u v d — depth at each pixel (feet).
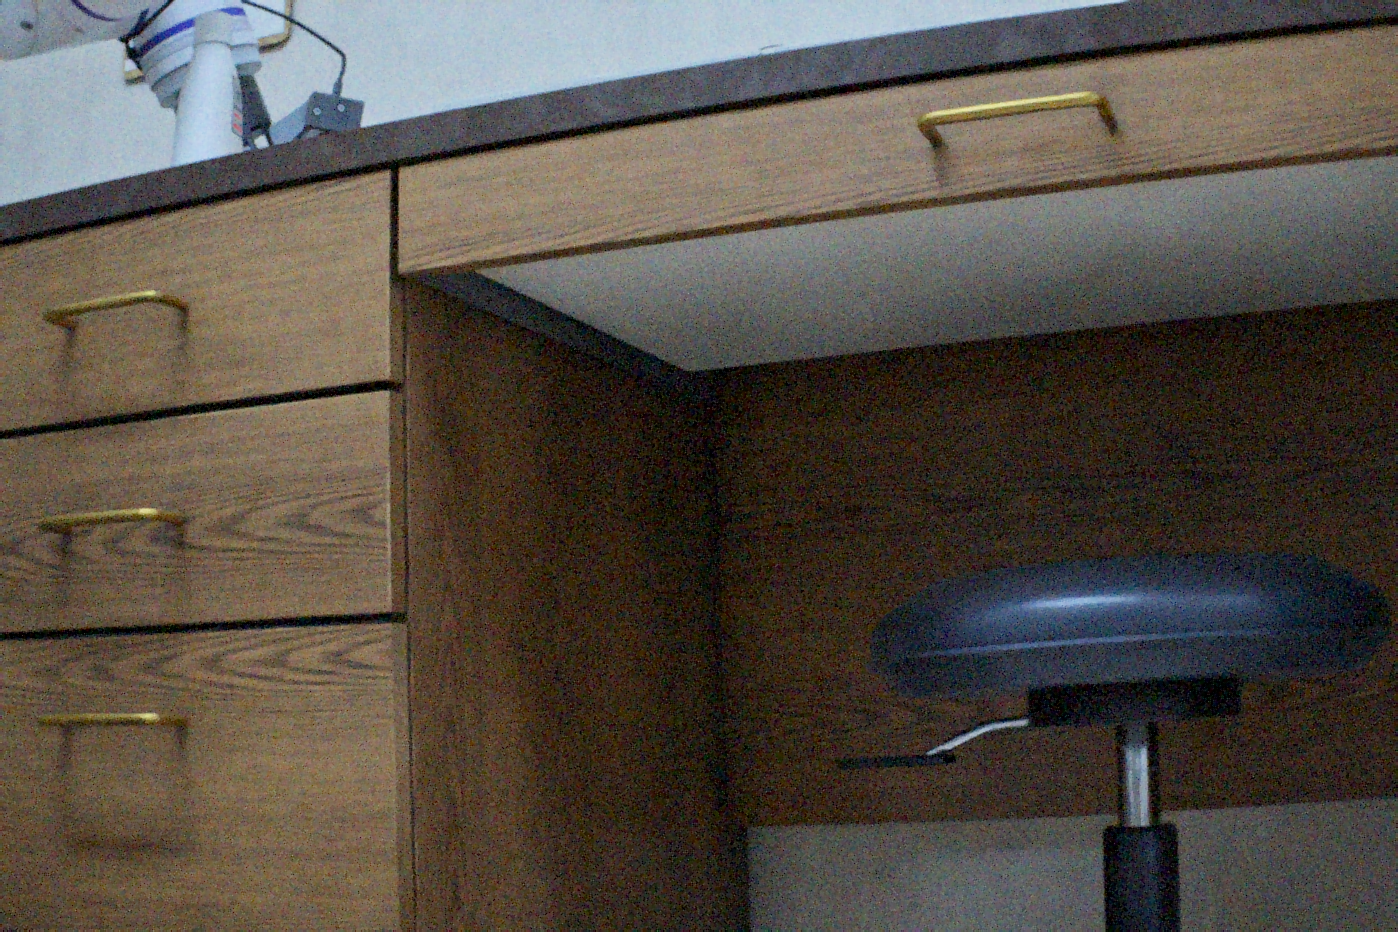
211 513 3.761
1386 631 3.534
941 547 5.014
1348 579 3.522
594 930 4.275
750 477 5.243
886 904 5.152
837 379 5.184
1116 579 3.412
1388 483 4.587
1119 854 3.752
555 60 5.894
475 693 3.849
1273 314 4.754
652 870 4.622
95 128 6.595
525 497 4.146
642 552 4.739
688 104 3.464
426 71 6.072
